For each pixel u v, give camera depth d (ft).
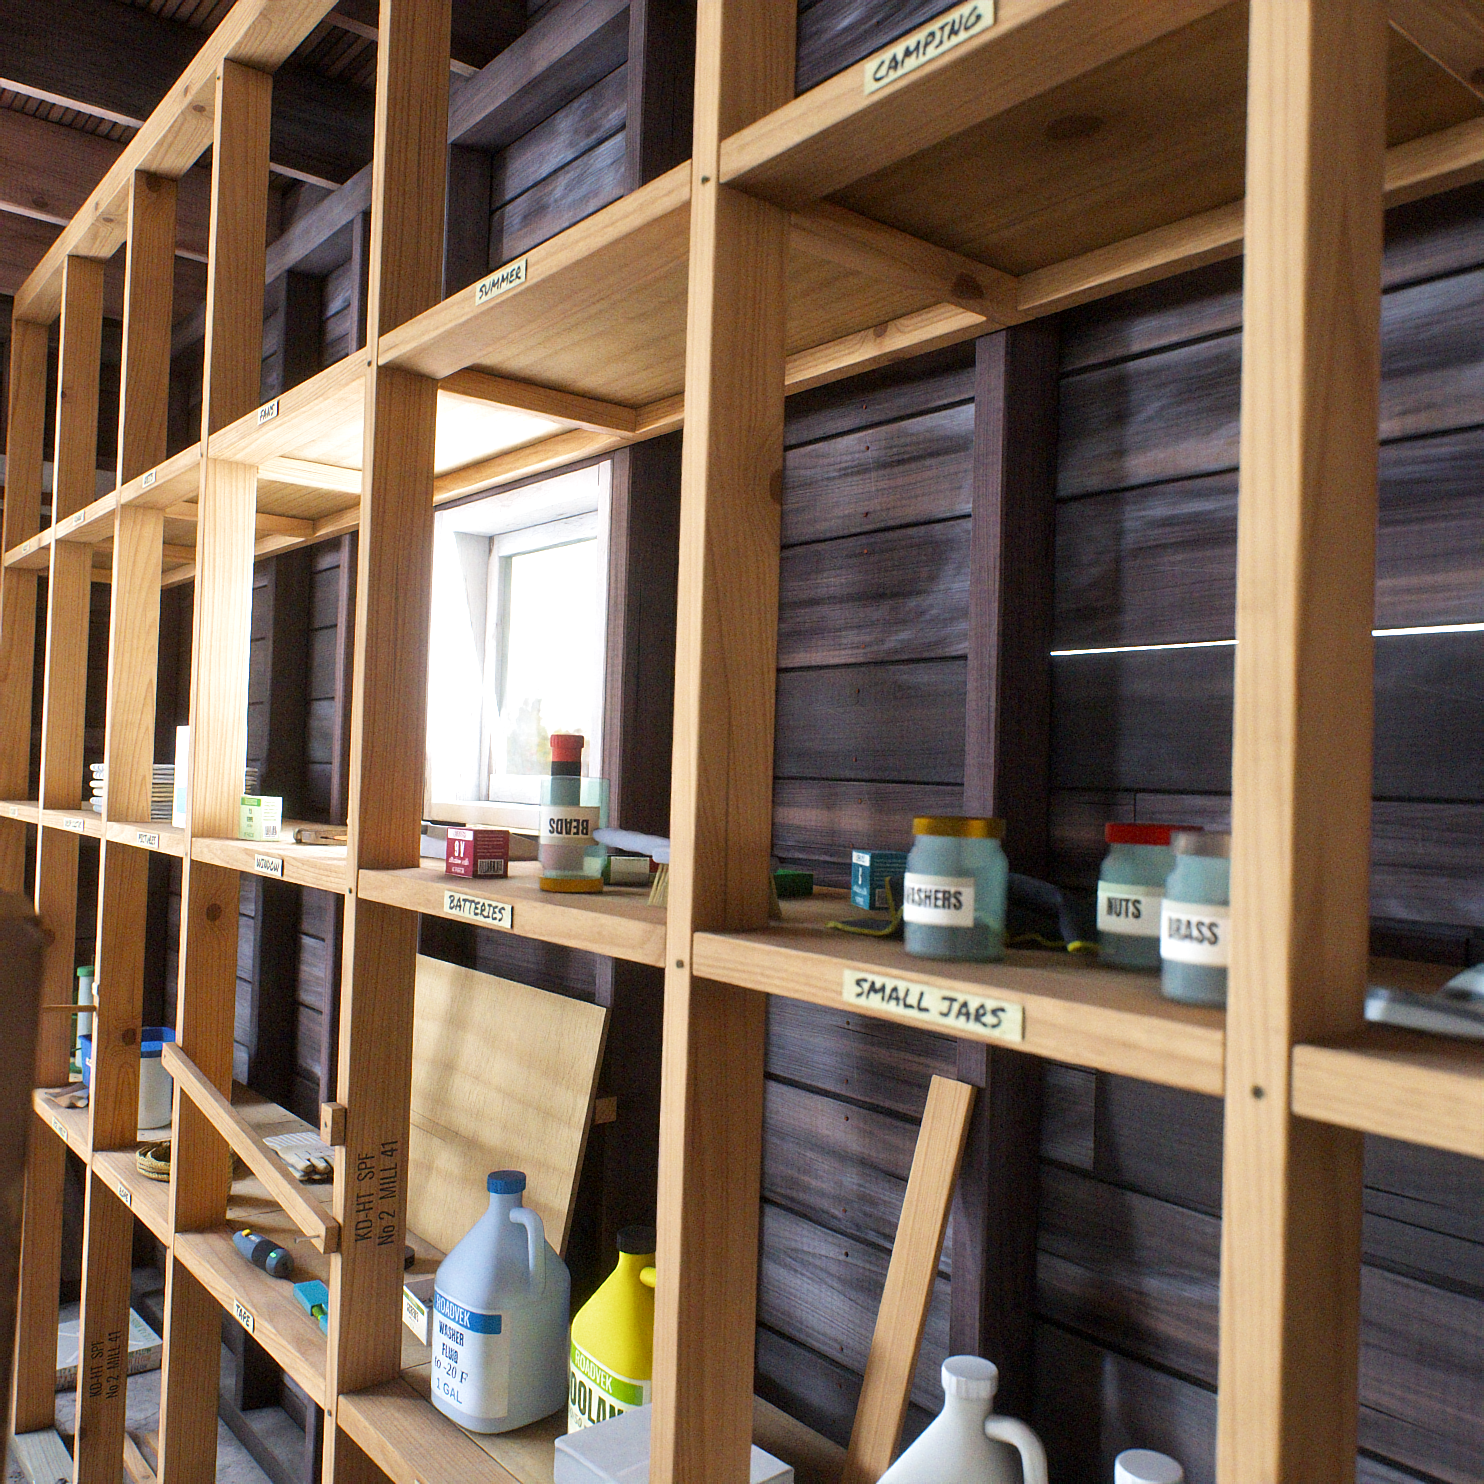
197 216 11.560
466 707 8.583
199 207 11.570
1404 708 4.021
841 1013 5.897
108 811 9.000
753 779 3.935
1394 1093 2.237
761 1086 3.956
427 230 5.860
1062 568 5.042
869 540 5.870
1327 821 2.467
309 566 11.086
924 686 5.579
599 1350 4.919
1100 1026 2.702
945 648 5.492
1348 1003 2.518
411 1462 5.080
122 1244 9.060
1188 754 4.591
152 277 9.172
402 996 5.792
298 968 10.962
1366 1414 4.027
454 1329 5.401
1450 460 3.945
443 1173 7.458
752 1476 4.225
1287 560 2.420
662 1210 3.847
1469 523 3.896
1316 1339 2.444
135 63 9.140
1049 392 5.038
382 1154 5.735
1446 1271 3.863
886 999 3.171
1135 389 4.819
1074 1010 2.753
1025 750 4.951
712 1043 3.840
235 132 7.655
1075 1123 4.894
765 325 3.961
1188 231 4.148
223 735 7.619
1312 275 2.429
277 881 10.922
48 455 13.416
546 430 7.036
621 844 4.696
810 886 5.074
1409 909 3.989
